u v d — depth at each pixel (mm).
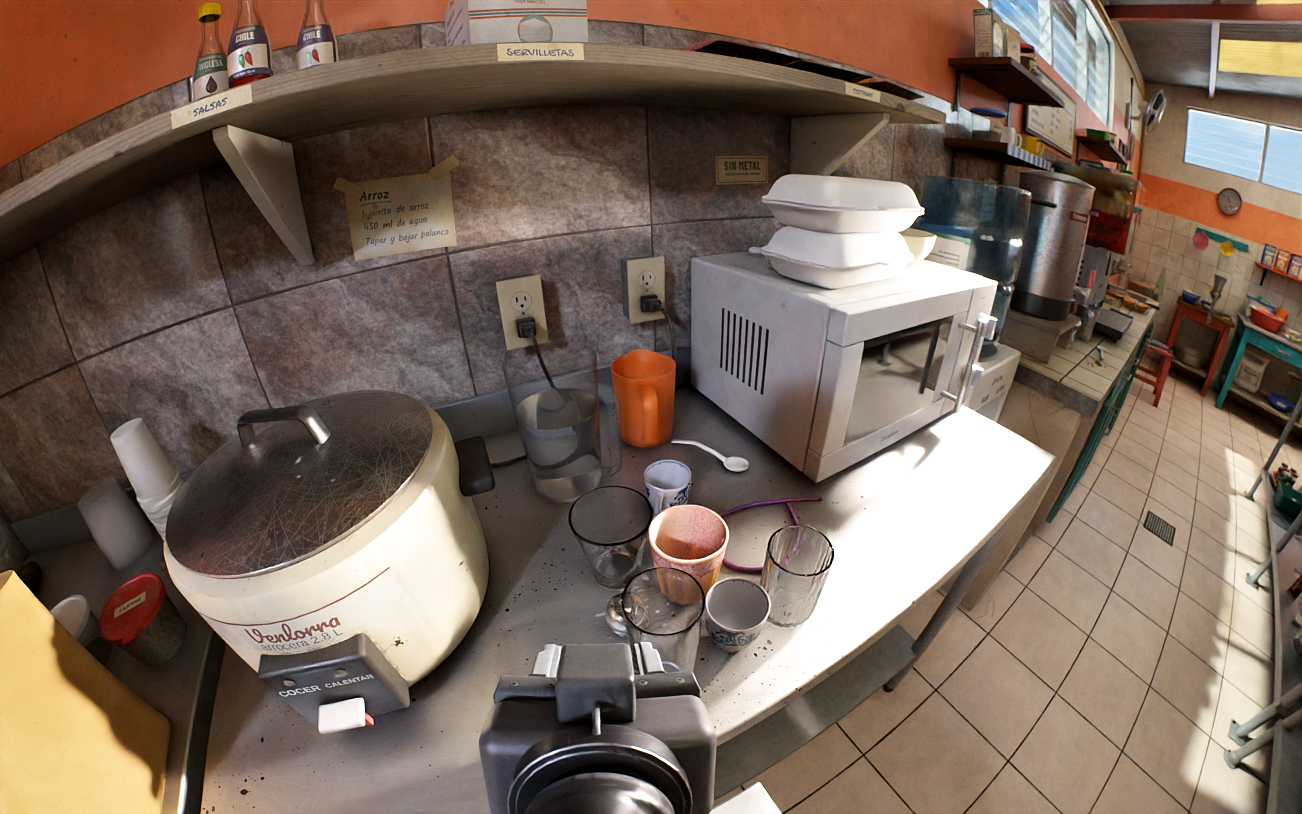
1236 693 457
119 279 382
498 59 325
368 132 498
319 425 336
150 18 254
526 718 146
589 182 672
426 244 603
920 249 653
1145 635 843
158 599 307
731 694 349
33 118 199
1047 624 1054
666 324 852
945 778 741
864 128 622
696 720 146
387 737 300
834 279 526
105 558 409
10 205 135
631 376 749
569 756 121
